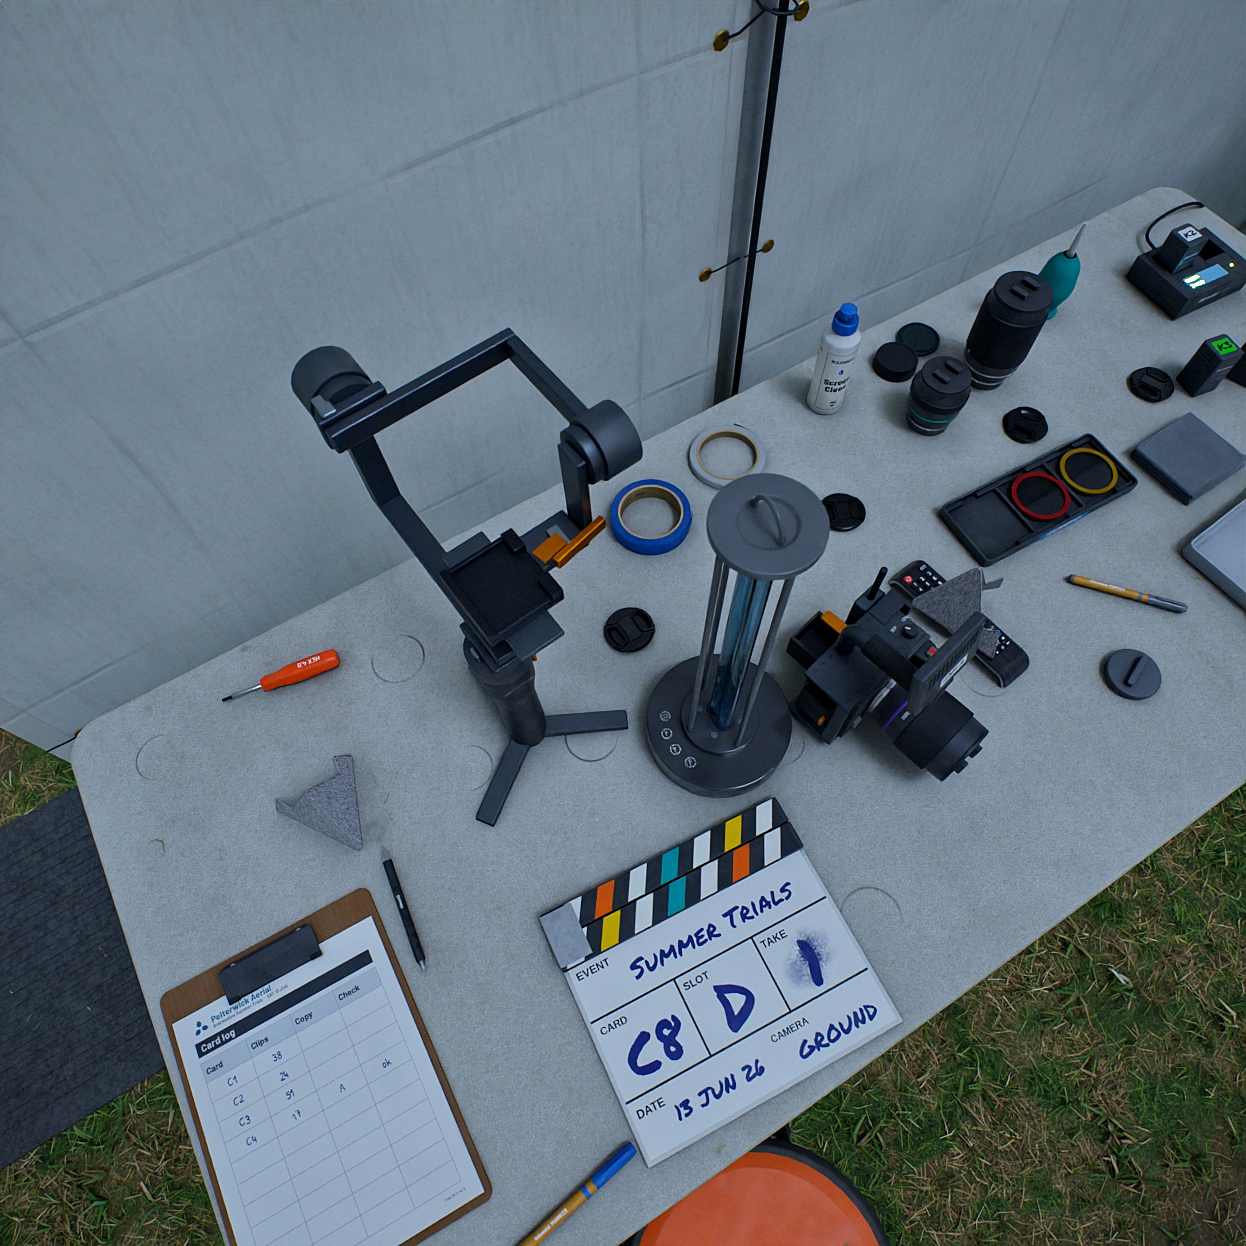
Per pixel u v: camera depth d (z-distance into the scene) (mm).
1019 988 1498
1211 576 1027
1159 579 1037
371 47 674
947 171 1196
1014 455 1127
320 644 1028
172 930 882
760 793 931
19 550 871
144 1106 1458
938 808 918
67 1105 1458
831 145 1036
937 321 1240
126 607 1015
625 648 1006
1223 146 1584
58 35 563
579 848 909
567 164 861
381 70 692
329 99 689
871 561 1059
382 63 688
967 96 1093
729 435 1150
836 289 1282
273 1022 835
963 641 732
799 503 598
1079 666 988
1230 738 943
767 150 941
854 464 1127
